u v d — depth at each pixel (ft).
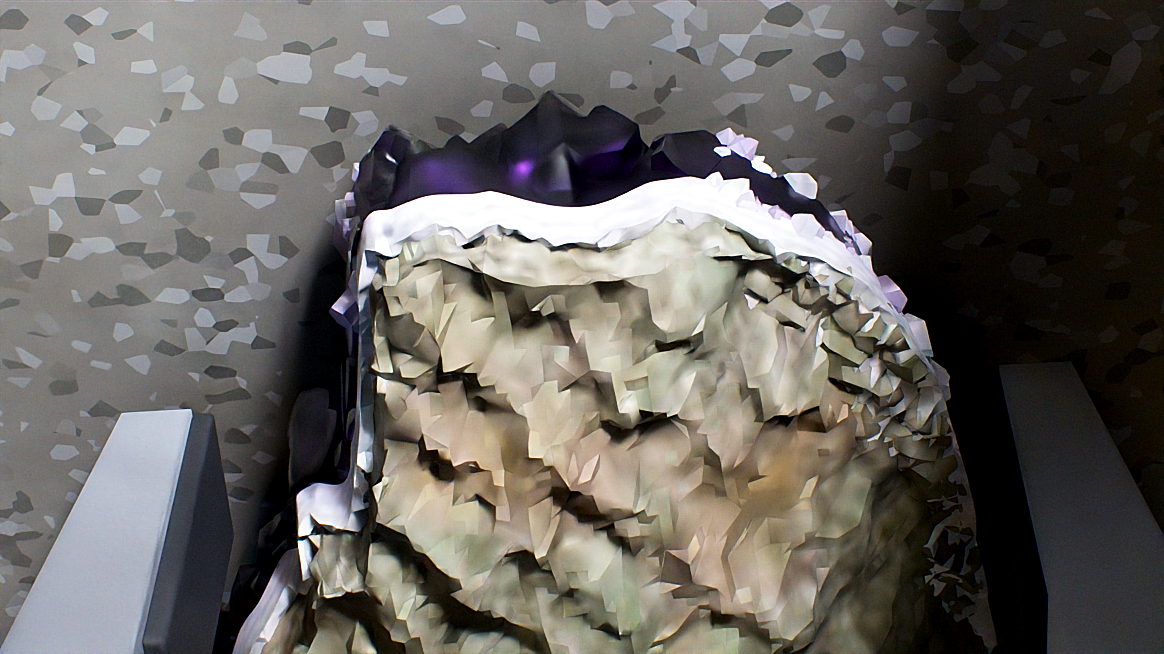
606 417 0.690
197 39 0.727
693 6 0.724
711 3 0.723
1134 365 0.835
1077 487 0.745
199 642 0.770
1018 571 0.722
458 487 0.713
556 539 0.711
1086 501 0.739
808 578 0.734
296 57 0.733
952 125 0.759
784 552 0.728
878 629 0.763
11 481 0.858
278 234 0.782
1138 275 0.806
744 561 0.724
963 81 0.747
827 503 0.727
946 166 0.770
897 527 0.754
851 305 0.696
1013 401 0.783
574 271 0.674
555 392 0.691
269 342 0.815
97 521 0.765
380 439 0.716
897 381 0.713
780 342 0.695
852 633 0.758
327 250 0.787
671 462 0.704
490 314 0.679
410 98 0.745
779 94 0.748
